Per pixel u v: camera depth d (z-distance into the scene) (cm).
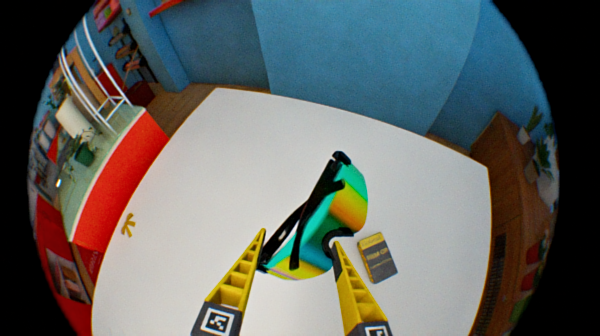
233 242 47.6
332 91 124.6
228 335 6.6
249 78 192.1
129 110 60.2
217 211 52.3
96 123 65.2
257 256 12.9
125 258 46.1
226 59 176.3
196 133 69.0
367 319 10.1
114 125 57.3
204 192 55.7
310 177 54.8
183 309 38.8
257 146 62.1
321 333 34.9
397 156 55.5
